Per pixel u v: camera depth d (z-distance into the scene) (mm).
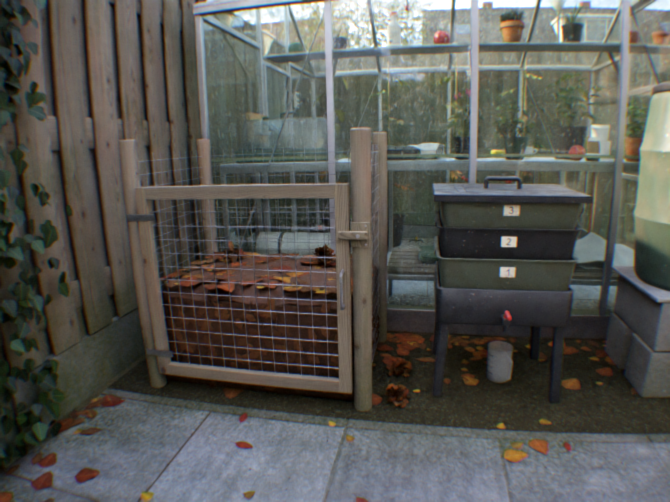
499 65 3900
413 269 2221
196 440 1395
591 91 3745
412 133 4335
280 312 1532
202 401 1626
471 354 1937
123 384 1740
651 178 1473
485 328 2117
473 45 1834
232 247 1960
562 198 1355
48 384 1334
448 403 1576
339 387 1540
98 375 1705
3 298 1262
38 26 1250
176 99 2221
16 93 1182
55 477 1187
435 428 1433
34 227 1382
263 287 1616
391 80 4239
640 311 1575
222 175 2261
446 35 1905
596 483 1122
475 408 1536
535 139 4109
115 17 1728
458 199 1424
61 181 1532
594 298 2554
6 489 1117
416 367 1851
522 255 1445
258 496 1154
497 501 1100
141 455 1312
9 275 1285
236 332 1646
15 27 1145
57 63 1432
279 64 3784
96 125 1657
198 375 1653
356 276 1437
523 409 1509
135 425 1467
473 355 1926
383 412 1539
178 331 1698
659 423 1349
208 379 1726
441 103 4196
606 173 4024
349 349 1497
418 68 4053
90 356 1662
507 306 1482
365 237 1377
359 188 1364
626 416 1411
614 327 1798
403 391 1584
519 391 1626
